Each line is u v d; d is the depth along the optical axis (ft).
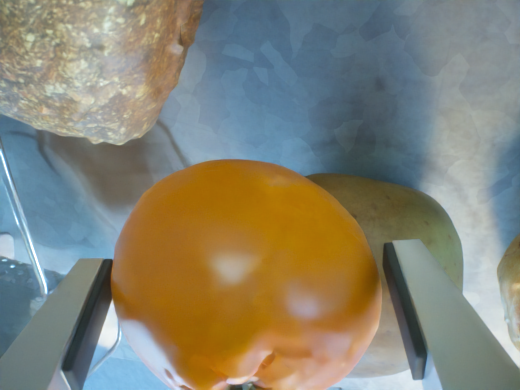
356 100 0.686
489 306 0.801
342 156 0.737
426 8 0.595
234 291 0.295
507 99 0.623
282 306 0.298
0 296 0.856
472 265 0.770
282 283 0.299
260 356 0.302
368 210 0.582
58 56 0.507
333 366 0.323
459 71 0.624
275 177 0.340
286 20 0.655
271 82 0.708
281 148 0.760
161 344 0.306
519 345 0.714
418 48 0.624
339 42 0.650
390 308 0.570
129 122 0.631
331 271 0.319
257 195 0.322
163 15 0.536
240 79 0.719
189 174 0.347
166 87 0.630
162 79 0.612
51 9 0.467
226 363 0.295
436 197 0.727
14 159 0.940
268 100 0.724
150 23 0.530
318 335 0.309
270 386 0.312
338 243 0.331
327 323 0.312
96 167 0.884
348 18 0.630
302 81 0.694
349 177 0.641
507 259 0.671
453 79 0.631
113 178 0.886
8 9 0.458
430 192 0.726
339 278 0.322
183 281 0.303
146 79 0.580
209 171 0.342
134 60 0.548
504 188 0.688
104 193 0.912
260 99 0.727
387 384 0.969
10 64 0.507
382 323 0.576
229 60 0.708
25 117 0.599
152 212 0.333
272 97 0.720
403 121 0.682
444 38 0.608
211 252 0.302
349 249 0.337
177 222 0.318
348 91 0.682
